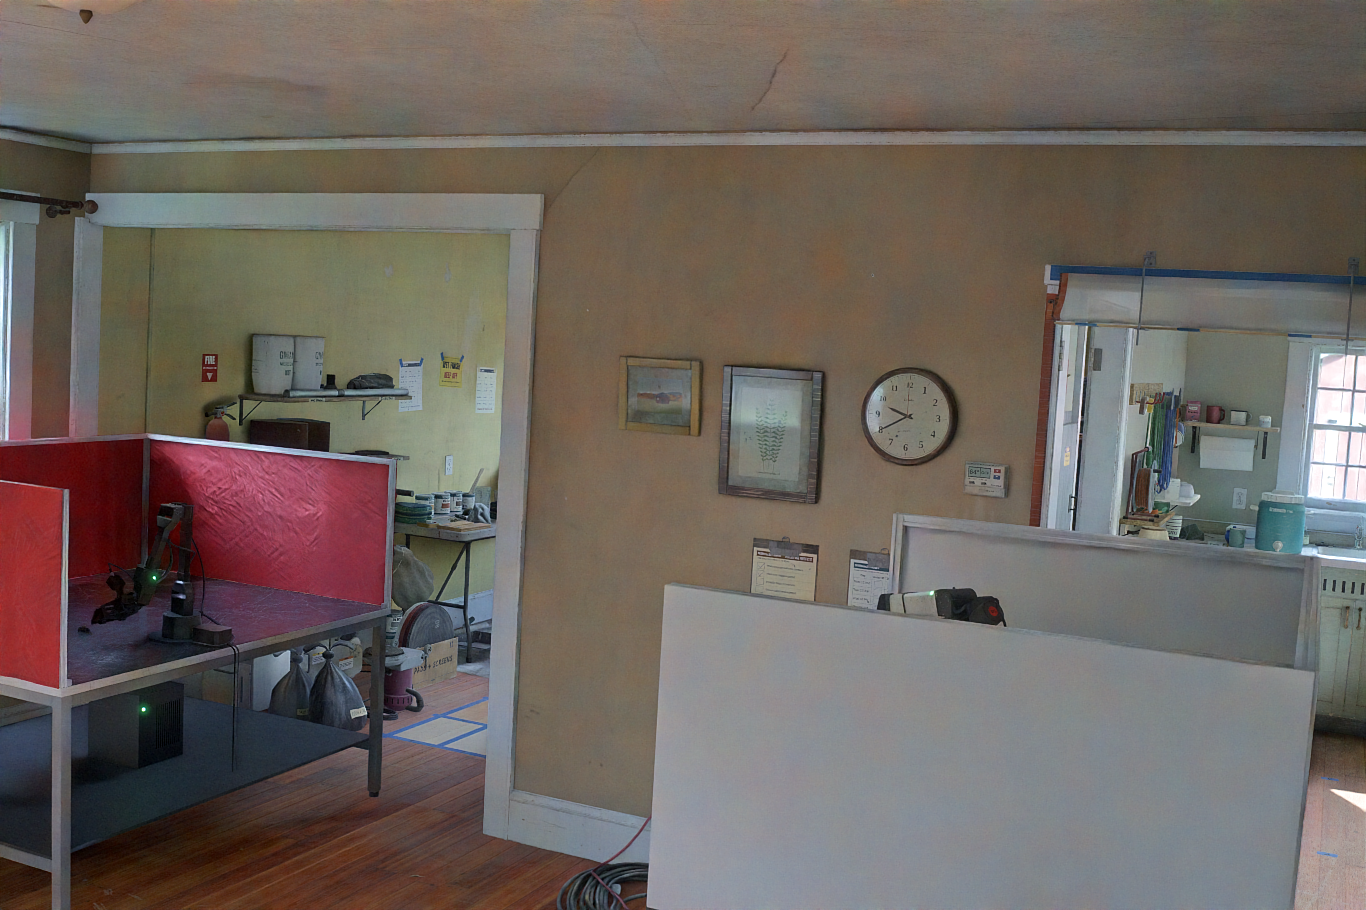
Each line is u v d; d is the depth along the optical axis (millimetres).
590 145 4760
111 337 5958
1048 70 3295
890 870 2359
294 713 6248
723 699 2472
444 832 5063
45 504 3913
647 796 4798
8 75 4156
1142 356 6146
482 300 8508
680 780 2515
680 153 4627
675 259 4654
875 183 4351
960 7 2749
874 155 4347
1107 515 5669
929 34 3002
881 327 4366
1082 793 2219
